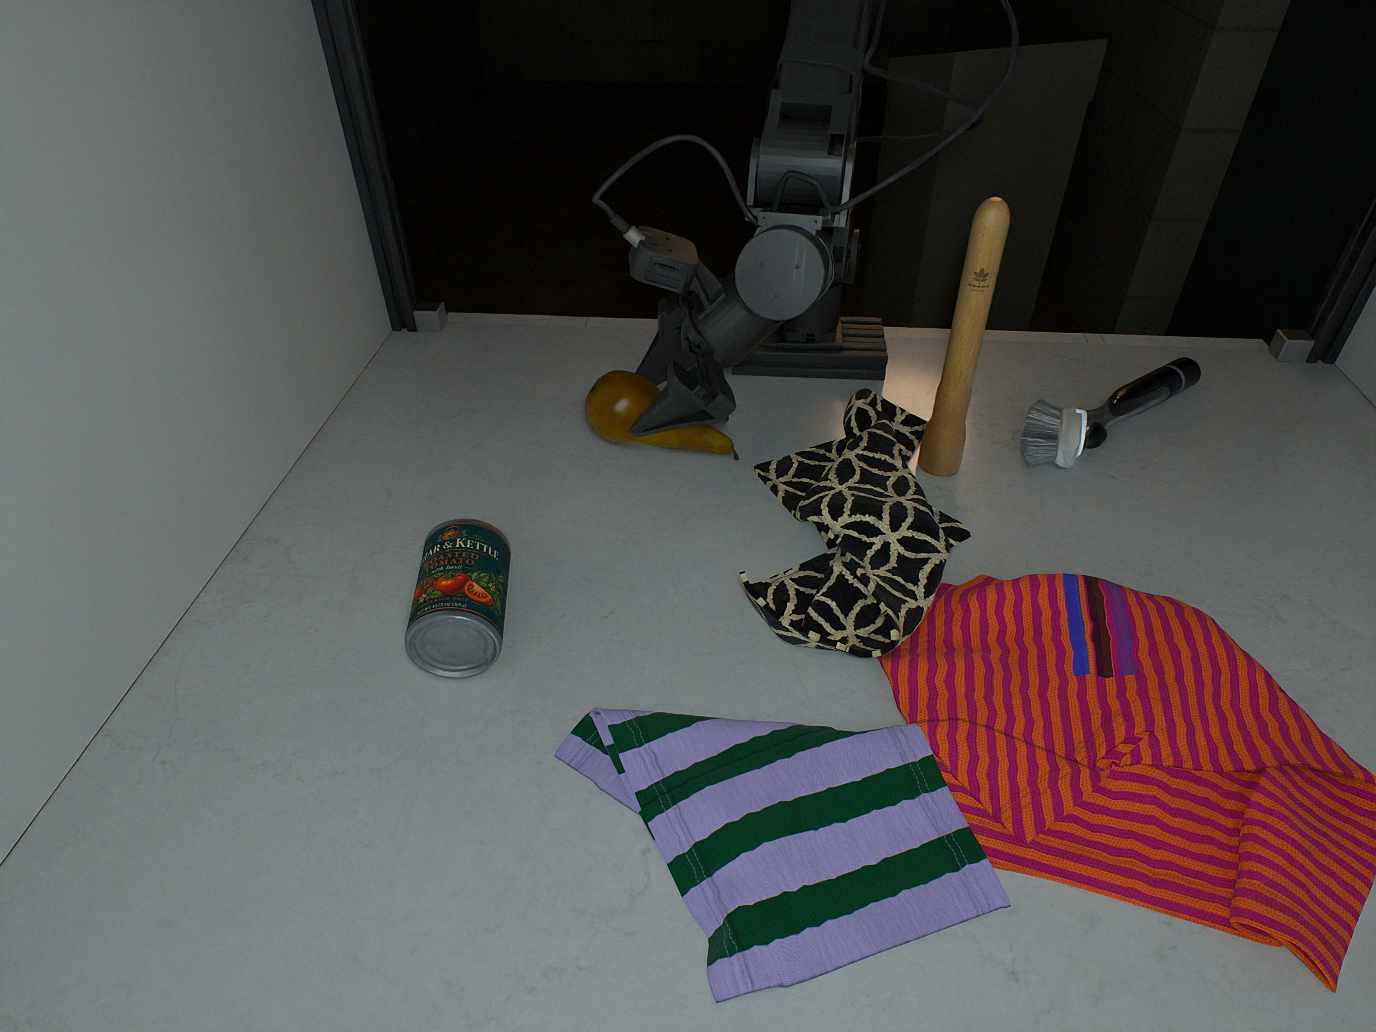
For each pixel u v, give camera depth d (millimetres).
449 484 809
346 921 496
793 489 790
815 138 620
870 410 818
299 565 726
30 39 515
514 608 685
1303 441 846
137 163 608
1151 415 884
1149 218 2184
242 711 610
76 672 576
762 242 595
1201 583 697
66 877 518
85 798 559
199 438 691
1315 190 1744
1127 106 2343
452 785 563
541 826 540
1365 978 466
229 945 486
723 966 458
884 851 518
